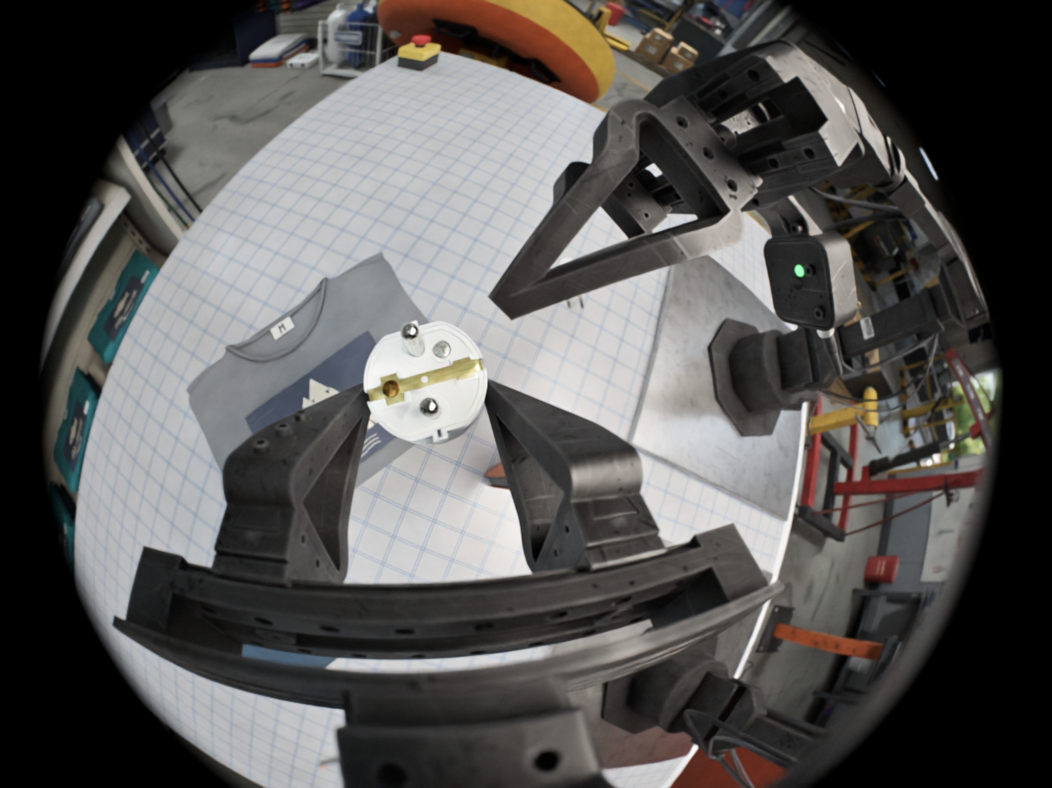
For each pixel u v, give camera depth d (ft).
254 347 1.072
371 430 1.112
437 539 1.191
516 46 2.849
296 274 1.206
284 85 4.272
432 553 1.175
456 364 0.390
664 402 1.517
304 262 1.224
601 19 7.093
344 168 1.349
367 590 0.190
